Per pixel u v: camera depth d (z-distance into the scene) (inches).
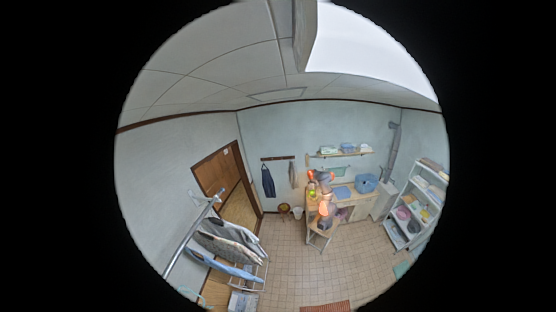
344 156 68.49
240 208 109.19
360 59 4.05
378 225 62.08
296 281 41.69
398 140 47.43
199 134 33.90
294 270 49.12
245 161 74.42
